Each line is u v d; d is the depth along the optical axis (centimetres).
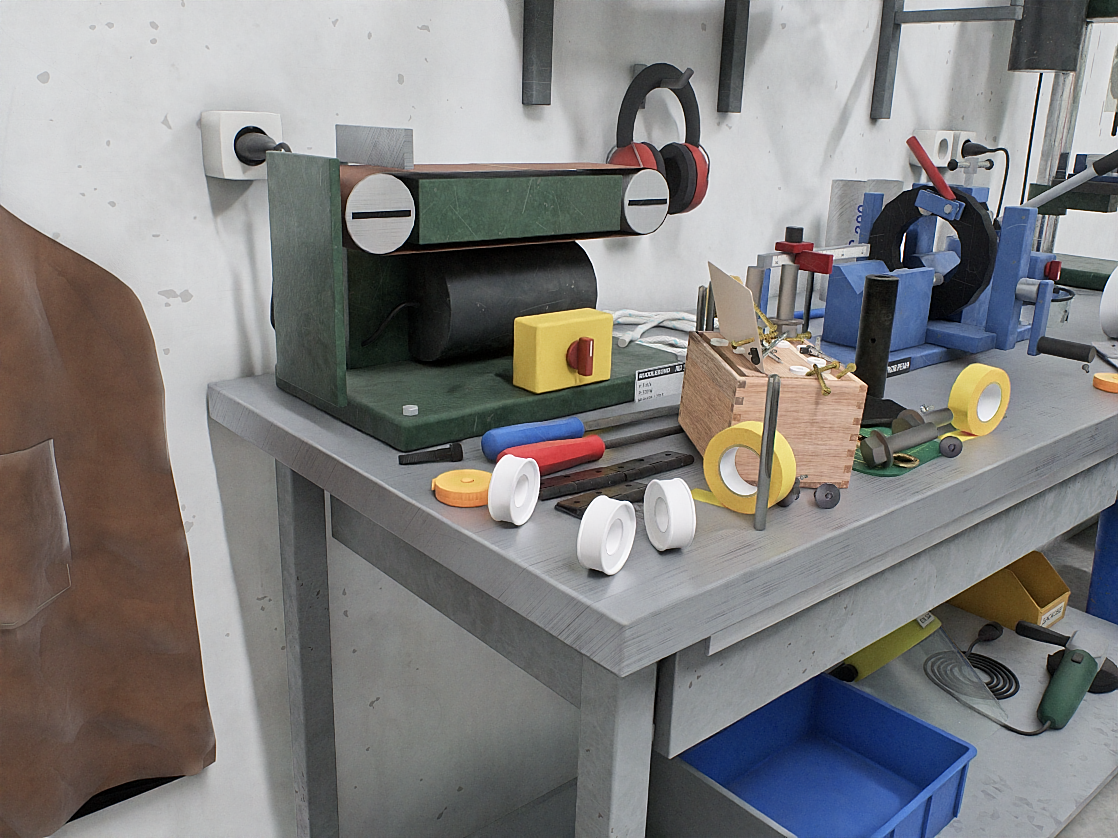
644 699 70.9
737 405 77.9
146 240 99.0
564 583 63.8
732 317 84.5
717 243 156.8
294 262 90.3
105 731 107.8
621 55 134.0
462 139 120.7
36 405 92.7
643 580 64.6
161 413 98.9
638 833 74.7
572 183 101.4
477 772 150.4
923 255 135.9
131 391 98.4
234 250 105.3
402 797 141.4
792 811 151.6
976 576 102.5
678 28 139.7
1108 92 238.8
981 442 95.0
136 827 114.4
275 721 123.7
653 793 141.4
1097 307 169.5
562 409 97.3
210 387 105.1
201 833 120.5
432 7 113.5
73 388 96.7
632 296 147.0
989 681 188.5
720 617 65.8
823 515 76.2
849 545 74.9
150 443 99.3
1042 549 285.0
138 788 109.5
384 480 80.1
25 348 90.4
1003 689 187.3
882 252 134.8
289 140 106.2
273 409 97.4
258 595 117.6
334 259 84.7
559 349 95.1
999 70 201.7
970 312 132.9
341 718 130.5
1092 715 179.8
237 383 105.8
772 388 69.7
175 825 117.8
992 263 124.3
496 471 70.8
